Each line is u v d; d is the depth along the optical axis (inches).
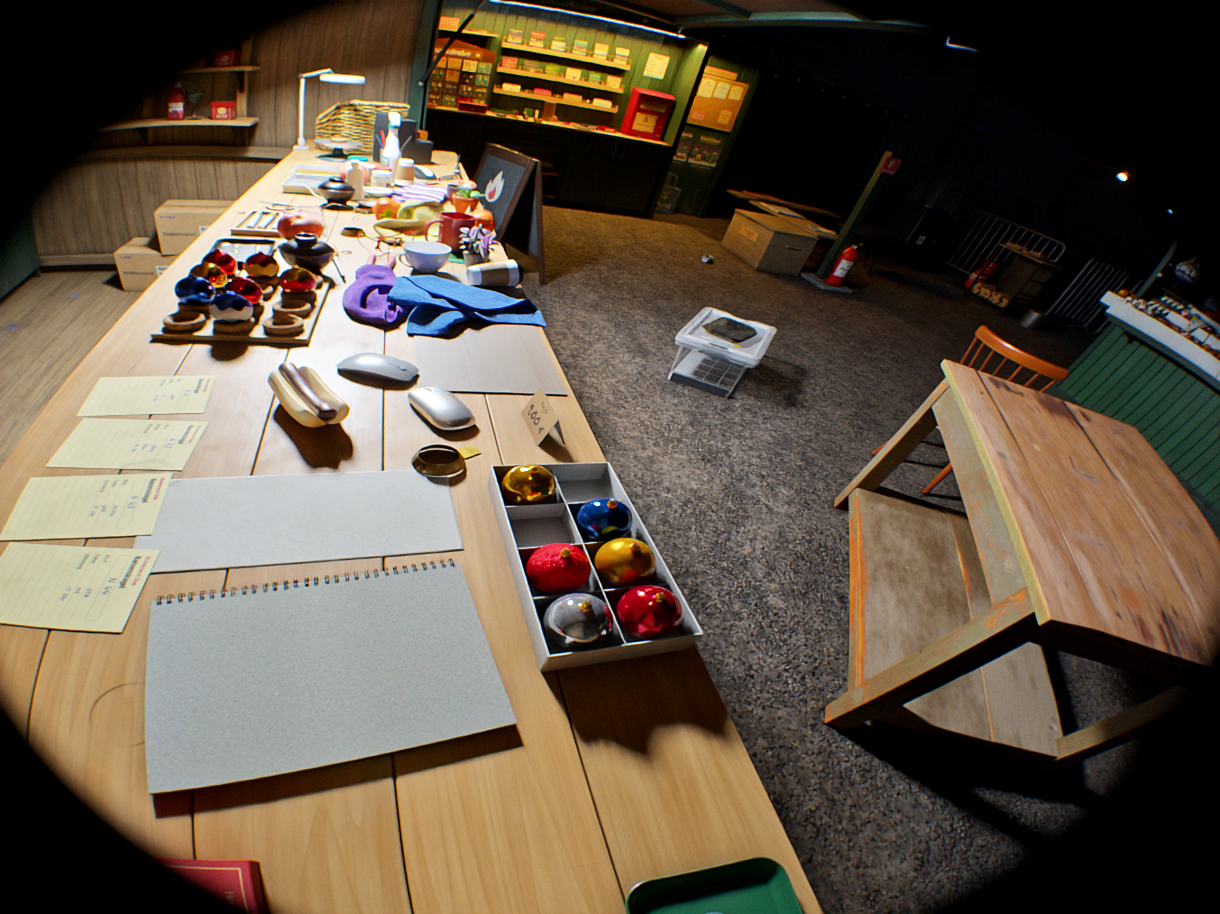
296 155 78.65
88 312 89.86
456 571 20.82
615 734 17.26
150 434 23.87
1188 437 109.31
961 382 63.09
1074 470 50.53
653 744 17.20
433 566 20.80
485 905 12.47
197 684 15.29
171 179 93.57
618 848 14.35
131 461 22.31
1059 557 37.79
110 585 17.51
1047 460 50.88
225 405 26.67
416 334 36.16
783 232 183.21
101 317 89.27
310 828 13.16
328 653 17.13
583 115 210.44
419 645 18.07
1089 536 41.10
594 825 14.79
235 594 18.16
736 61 201.74
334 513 22.46
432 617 19.03
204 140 89.53
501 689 17.41
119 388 26.01
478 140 194.26
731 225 206.40
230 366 29.46
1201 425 106.17
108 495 20.56
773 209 215.95
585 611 18.21
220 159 93.35
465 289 41.48
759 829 15.42
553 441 29.60
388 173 64.96
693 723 18.07
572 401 33.34
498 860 13.53
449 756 15.67
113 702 14.48
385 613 18.77
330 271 42.54
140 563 18.50
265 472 23.54
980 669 56.69
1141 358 118.52
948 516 79.94
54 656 15.00
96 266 102.57
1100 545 40.36
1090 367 130.98
